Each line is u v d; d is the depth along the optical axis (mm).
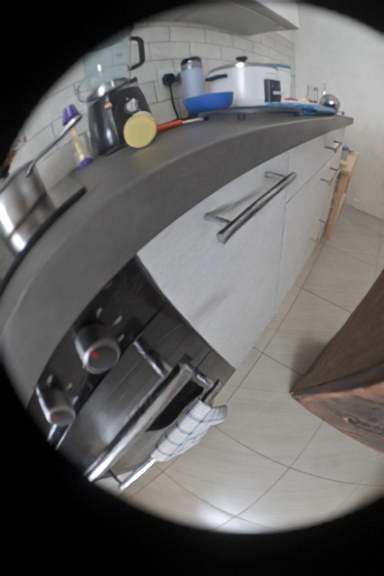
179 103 506
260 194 266
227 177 132
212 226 205
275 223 366
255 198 259
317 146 405
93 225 63
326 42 525
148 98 392
